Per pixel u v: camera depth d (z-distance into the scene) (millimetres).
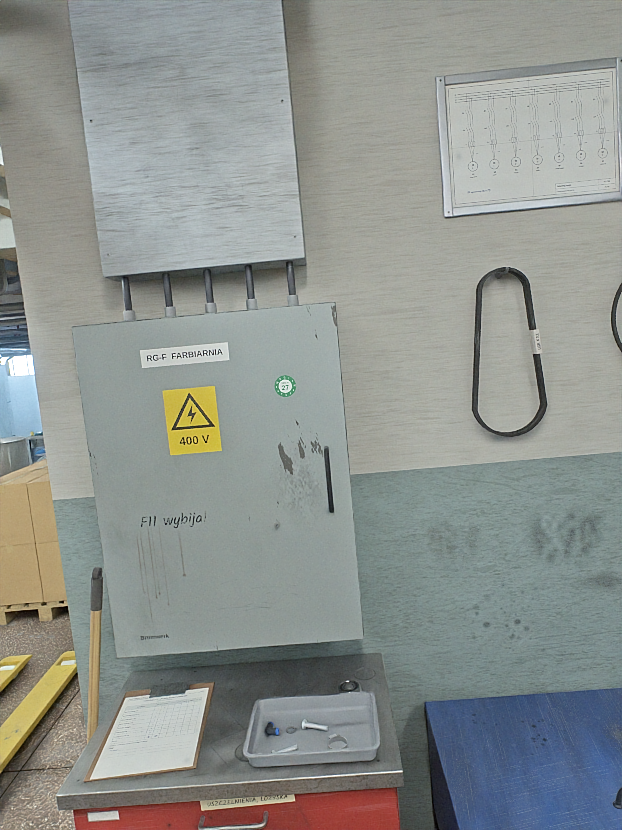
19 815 2481
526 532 1558
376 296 1494
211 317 1311
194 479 1355
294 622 1390
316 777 1156
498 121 1436
